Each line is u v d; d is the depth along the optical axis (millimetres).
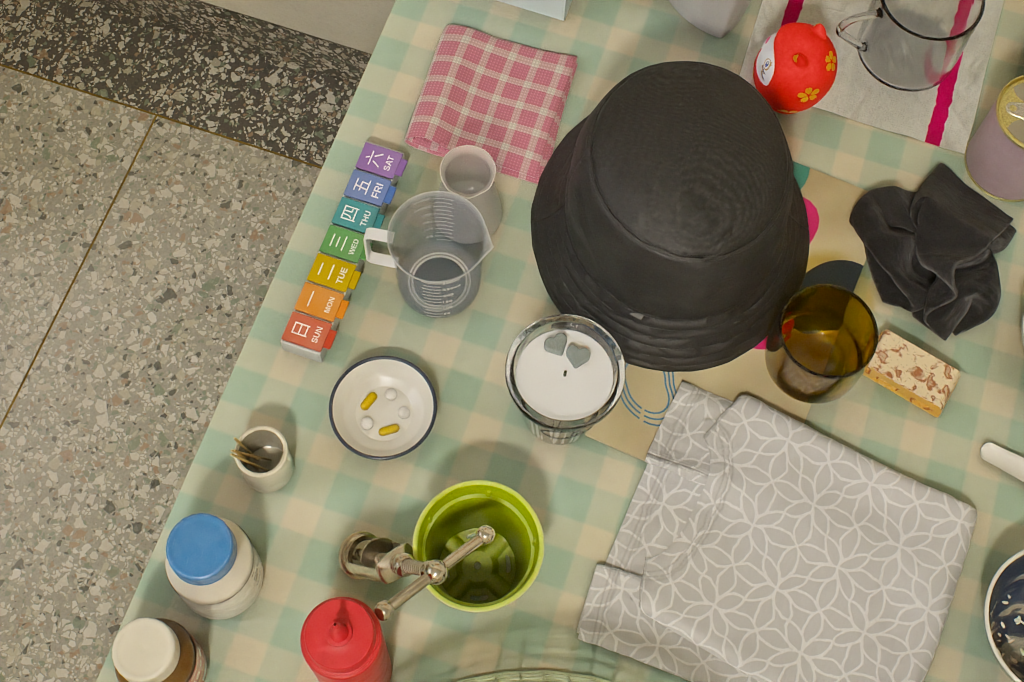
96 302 2066
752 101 1199
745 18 1405
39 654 1871
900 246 1289
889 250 1286
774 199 1170
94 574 1914
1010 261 1311
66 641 1879
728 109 1186
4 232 2104
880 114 1367
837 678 1152
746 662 1152
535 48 1380
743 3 1349
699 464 1215
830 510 1204
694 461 1217
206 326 2056
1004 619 1171
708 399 1239
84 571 1915
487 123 1344
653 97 1187
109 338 2045
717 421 1230
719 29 1378
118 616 1893
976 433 1246
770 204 1167
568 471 1221
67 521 1940
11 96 2193
